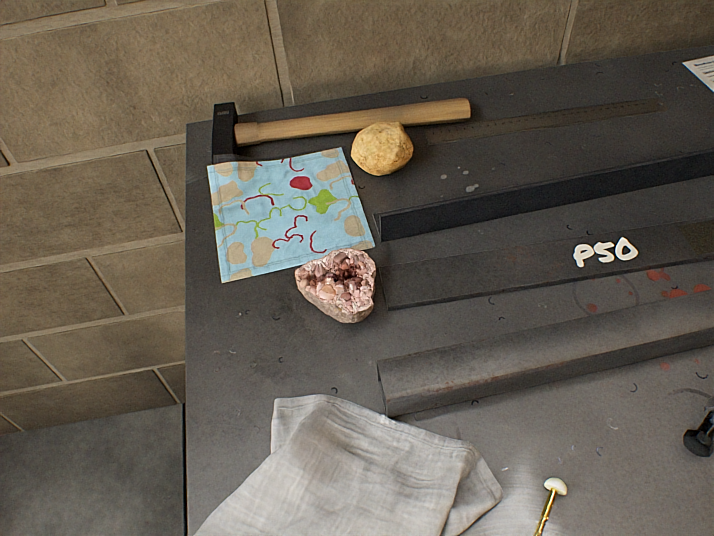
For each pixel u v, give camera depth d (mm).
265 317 571
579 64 795
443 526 435
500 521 444
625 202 635
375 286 586
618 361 502
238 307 580
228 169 678
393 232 612
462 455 463
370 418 500
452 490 438
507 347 491
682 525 432
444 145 708
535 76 783
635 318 500
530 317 554
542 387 509
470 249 608
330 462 464
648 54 803
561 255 586
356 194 662
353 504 441
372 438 488
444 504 432
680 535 428
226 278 601
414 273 583
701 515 435
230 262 613
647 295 560
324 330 558
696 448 456
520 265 582
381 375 482
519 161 684
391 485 451
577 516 442
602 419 488
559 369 489
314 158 703
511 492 456
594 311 552
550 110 738
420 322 557
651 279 570
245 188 678
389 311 567
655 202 633
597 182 619
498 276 575
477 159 690
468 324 553
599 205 635
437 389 473
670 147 685
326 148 715
